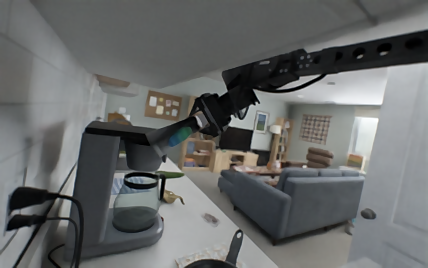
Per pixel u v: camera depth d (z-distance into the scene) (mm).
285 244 2106
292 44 223
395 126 1053
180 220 682
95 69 662
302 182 2081
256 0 157
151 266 459
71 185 661
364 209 1119
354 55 289
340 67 282
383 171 1072
